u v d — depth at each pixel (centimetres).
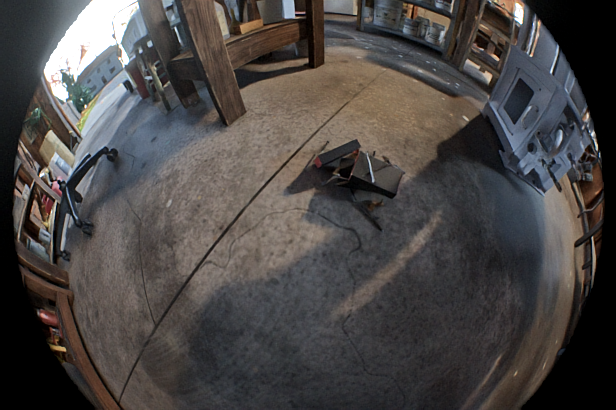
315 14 48.6
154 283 32.7
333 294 32.1
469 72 96.3
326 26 138.5
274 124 54.0
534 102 20.1
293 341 28.1
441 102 61.2
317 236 37.5
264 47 48.8
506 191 39.4
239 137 52.4
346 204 40.5
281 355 26.7
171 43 39.1
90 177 56.5
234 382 23.1
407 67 78.7
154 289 32.0
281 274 34.3
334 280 33.3
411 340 26.0
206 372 23.7
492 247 32.2
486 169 43.8
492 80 78.9
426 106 58.6
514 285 25.5
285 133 51.7
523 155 34.8
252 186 43.8
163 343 25.6
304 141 49.8
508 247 31.1
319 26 55.4
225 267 35.1
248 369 25.0
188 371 23.0
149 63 43.8
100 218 42.3
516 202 37.1
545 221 31.0
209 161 48.8
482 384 13.4
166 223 40.3
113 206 44.4
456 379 18.0
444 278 31.1
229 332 28.7
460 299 28.1
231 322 29.8
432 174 43.3
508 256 29.9
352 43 98.8
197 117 61.0
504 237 32.7
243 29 41.4
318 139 49.9
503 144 44.8
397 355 24.9
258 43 45.7
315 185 43.0
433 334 25.7
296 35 54.9
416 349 24.8
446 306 28.1
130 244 37.5
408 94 62.4
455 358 21.4
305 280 33.6
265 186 44.3
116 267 33.8
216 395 20.8
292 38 54.7
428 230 36.4
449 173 43.3
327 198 41.4
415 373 22.0
